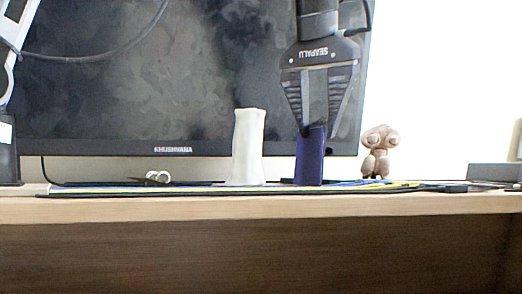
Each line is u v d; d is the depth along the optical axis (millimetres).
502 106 1160
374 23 1049
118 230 1014
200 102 863
